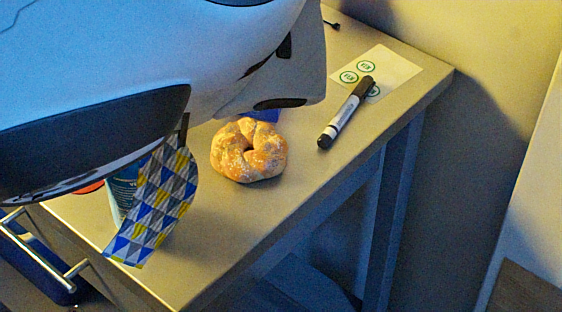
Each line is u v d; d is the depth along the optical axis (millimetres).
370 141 881
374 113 915
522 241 976
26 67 257
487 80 983
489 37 942
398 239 1225
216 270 750
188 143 876
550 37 884
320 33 425
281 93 405
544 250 958
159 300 726
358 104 926
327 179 838
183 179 645
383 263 1245
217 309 913
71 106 268
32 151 267
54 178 278
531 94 948
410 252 1307
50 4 254
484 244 1166
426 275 1313
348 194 1061
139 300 862
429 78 962
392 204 1140
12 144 263
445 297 1312
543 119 845
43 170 274
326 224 1438
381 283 1283
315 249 1518
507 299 1059
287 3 267
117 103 277
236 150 828
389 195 1133
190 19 253
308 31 420
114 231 784
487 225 1137
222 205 810
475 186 1108
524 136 993
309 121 904
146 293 738
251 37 276
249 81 394
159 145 330
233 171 820
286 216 801
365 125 899
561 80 800
